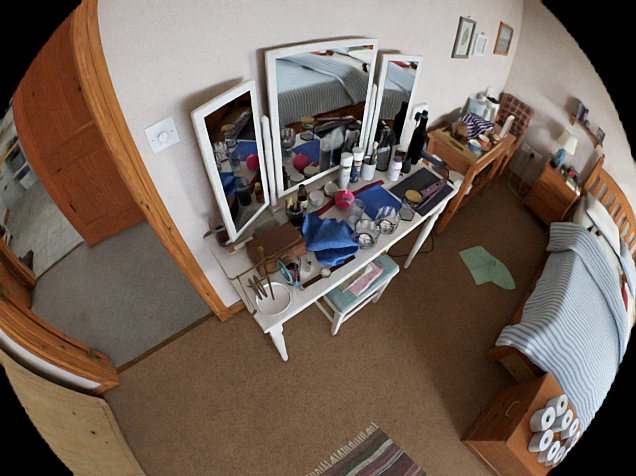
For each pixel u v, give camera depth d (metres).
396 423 1.230
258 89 0.737
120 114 0.502
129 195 1.786
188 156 0.750
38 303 1.482
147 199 0.734
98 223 1.764
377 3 0.694
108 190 1.635
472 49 1.216
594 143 1.325
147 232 1.957
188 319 1.568
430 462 1.065
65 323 1.435
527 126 1.914
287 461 1.109
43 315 1.430
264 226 1.014
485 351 1.445
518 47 1.536
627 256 1.059
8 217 2.104
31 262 1.678
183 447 1.099
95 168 1.449
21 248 1.804
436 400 1.292
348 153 1.042
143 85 0.507
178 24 0.444
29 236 1.907
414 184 1.197
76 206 1.543
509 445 0.711
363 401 1.315
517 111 1.919
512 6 1.032
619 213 1.237
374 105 1.007
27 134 0.875
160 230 0.844
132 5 0.321
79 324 1.453
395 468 1.065
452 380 1.355
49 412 0.534
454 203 1.700
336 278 0.916
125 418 1.137
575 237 1.227
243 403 1.294
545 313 1.023
